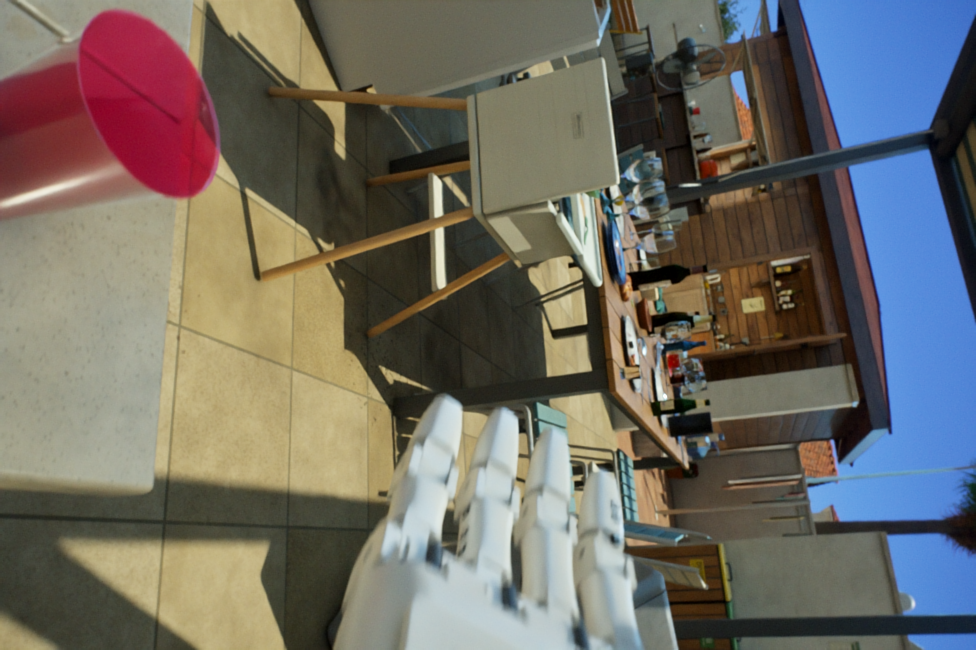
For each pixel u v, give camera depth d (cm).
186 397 148.3
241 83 183.5
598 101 168.2
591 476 23.4
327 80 227.9
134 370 45.0
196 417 150.1
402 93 231.7
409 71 228.1
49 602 113.2
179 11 54.4
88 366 41.8
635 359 248.7
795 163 483.2
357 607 13.1
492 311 355.1
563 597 17.2
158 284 48.1
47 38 42.6
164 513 138.0
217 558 149.7
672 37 1213.1
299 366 188.8
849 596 538.9
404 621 11.7
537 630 14.6
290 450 179.5
